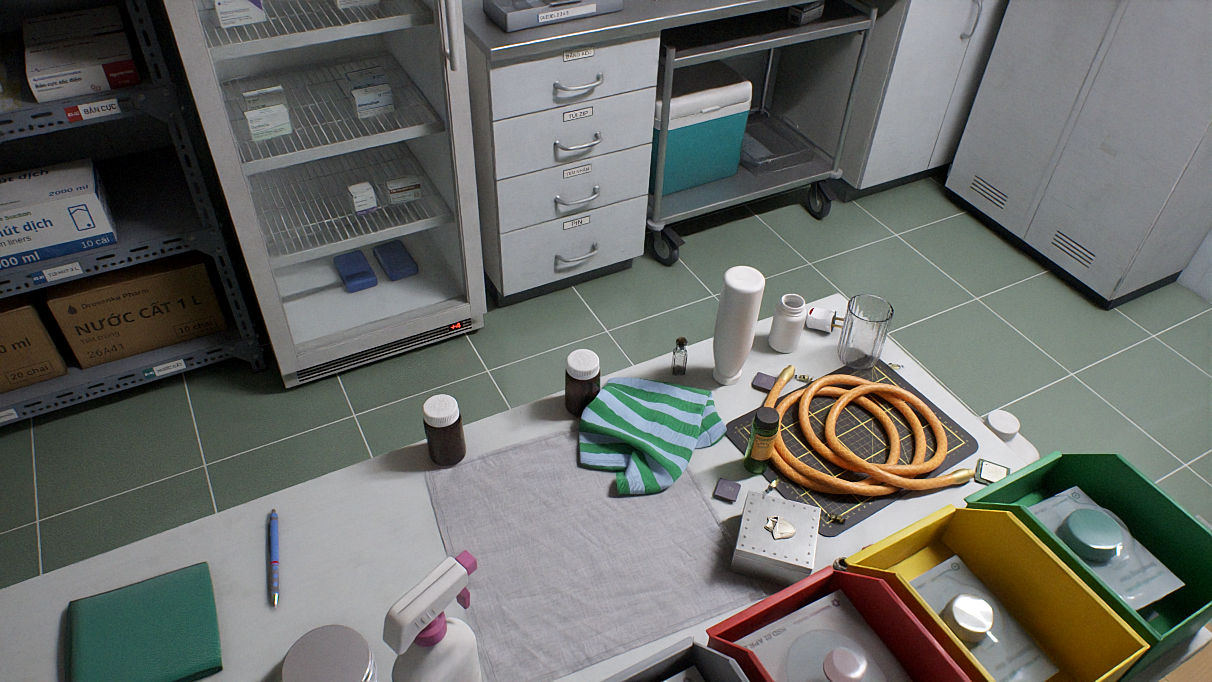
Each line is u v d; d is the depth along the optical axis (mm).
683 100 2679
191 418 2340
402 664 779
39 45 1865
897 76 2852
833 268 2945
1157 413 2495
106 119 1855
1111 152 2608
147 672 889
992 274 2957
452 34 1874
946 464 1154
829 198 3050
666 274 2885
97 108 1832
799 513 1029
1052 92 2725
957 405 1240
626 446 1142
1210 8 2233
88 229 2001
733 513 1086
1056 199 2832
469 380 2488
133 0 2124
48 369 2215
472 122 2362
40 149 2254
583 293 2796
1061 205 2822
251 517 1053
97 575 985
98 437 2278
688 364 1281
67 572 986
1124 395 2545
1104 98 2575
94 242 2027
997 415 1875
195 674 892
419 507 1074
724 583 1010
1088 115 2638
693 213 2844
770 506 1035
